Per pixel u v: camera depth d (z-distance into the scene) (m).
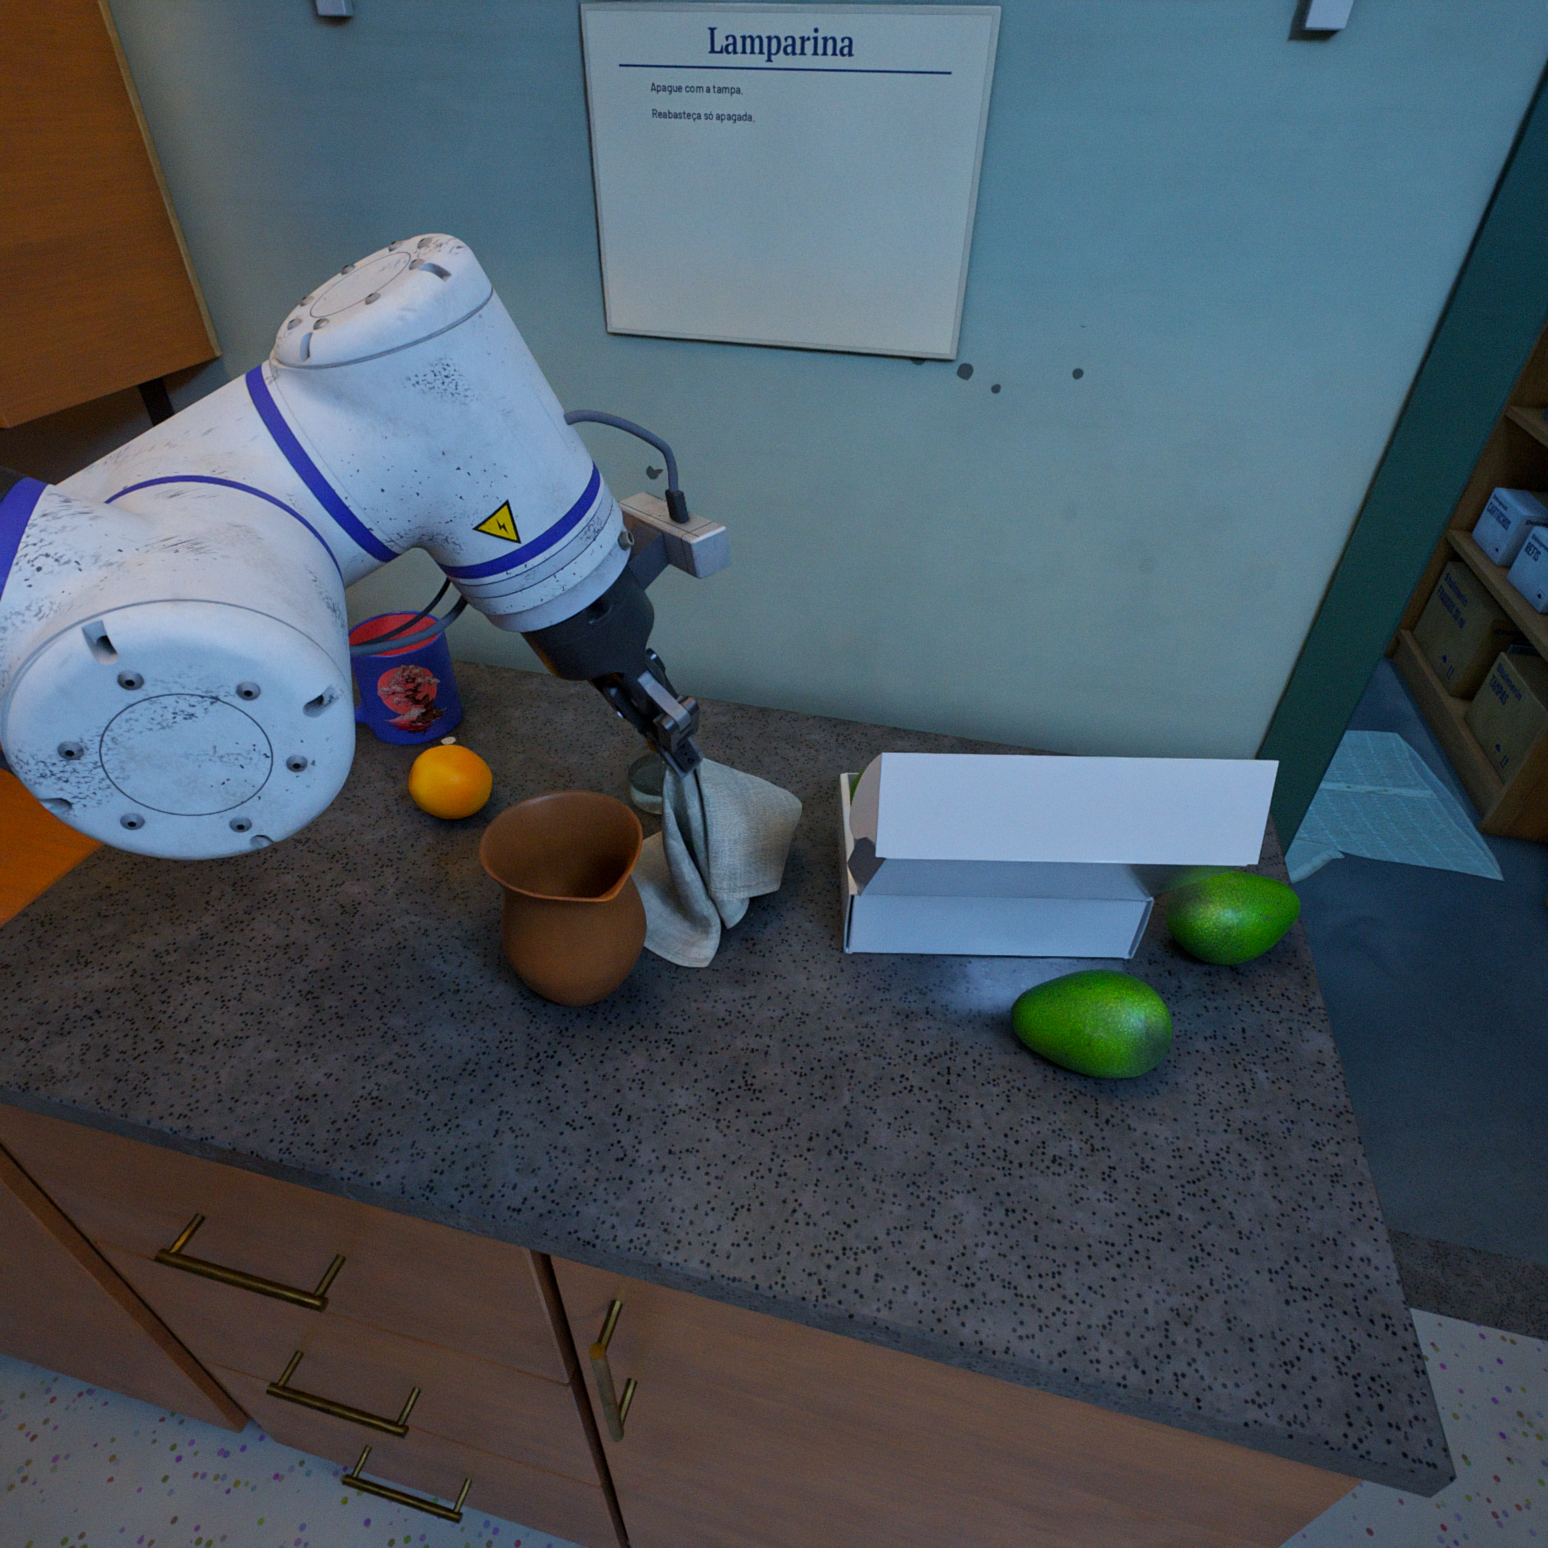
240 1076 0.612
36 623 0.286
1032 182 0.667
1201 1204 0.554
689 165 0.708
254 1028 0.642
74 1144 0.671
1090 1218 0.546
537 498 0.448
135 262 0.803
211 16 0.733
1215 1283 0.518
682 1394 0.672
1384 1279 0.522
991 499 0.809
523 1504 0.991
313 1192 0.615
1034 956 0.707
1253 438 0.730
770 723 0.949
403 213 0.786
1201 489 0.762
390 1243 0.635
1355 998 1.816
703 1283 0.522
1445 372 0.668
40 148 0.712
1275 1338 0.496
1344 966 1.881
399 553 0.456
